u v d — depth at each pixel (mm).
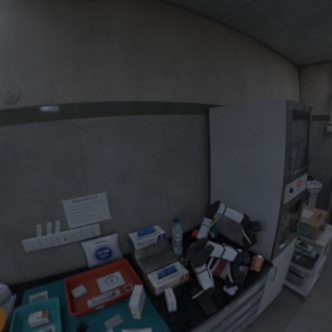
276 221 1025
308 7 1048
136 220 1301
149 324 704
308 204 2386
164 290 909
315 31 1388
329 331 967
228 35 1551
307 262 1426
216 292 892
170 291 817
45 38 793
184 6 1222
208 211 1154
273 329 1138
